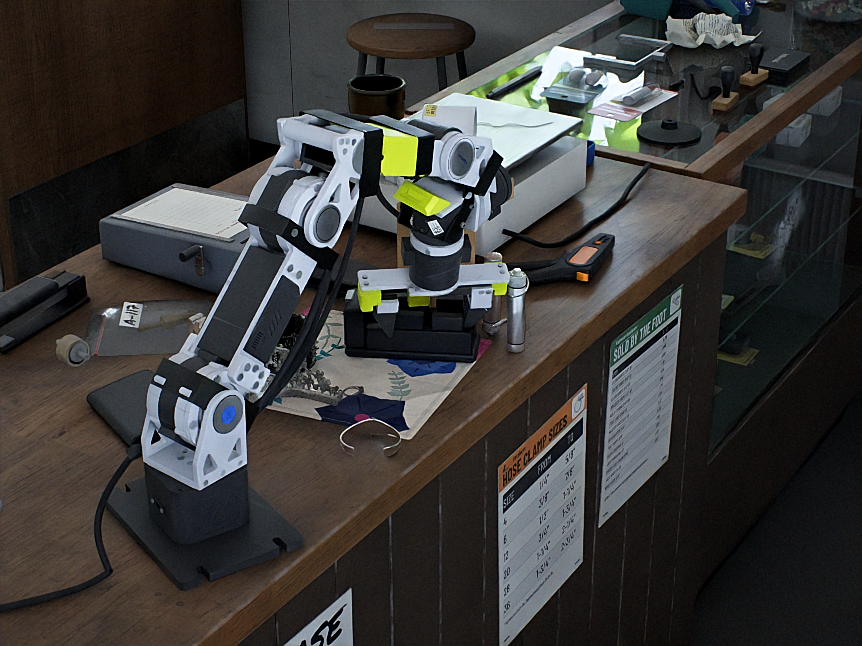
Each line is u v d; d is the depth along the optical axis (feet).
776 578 9.754
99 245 6.896
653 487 7.559
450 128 5.305
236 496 4.899
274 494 5.166
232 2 14.507
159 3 13.732
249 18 15.011
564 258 6.595
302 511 5.078
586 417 6.666
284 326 4.904
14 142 12.779
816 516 10.345
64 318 6.283
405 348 5.924
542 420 6.300
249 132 15.574
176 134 14.342
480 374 5.865
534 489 6.386
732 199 7.309
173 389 4.742
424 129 5.326
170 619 4.590
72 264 6.727
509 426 6.058
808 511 10.397
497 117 7.220
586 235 6.960
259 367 4.841
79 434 5.502
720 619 9.402
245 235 6.402
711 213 7.168
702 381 7.776
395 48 12.562
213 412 4.728
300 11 14.643
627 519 7.370
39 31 12.691
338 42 14.541
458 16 13.716
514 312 5.935
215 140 14.806
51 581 4.753
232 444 4.837
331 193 4.854
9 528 4.999
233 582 4.746
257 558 4.819
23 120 12.797
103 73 13.398
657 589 7.973
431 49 12.560
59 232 13.451
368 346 5.939
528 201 6.897
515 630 6.575
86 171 13.528
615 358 6.762
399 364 5.930
